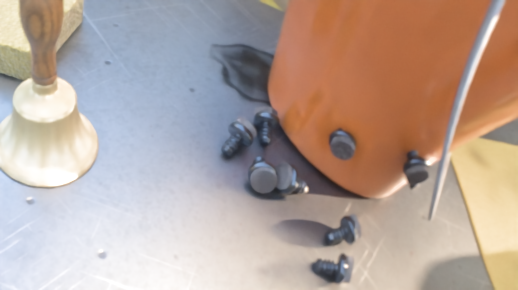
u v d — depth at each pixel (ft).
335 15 0.688
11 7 1.186
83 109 1.146
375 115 0.749
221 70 1.241
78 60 1.242
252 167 0.995
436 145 0.702
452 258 0.926
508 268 0.904
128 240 0.963
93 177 1.041
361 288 0.896
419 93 0.612
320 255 0.942
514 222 0.987
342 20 0.674
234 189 1.029
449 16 0.486
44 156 0.984
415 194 1.040
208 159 1.071
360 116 0.792
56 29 0.730
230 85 1.207
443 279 0.894
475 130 0.638
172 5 1.412
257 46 1.319
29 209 0.999
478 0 0.454
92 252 0.949
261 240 0.962
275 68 1.085
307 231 0.974
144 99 1.167
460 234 0.967
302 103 0.968
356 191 1.000
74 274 0.925
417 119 0.663
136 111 1.145
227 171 1.055
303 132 1.018
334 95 0.832
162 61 1.249
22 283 0.915
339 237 0.925
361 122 0.801
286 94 1.032
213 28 1.352
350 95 0.781
